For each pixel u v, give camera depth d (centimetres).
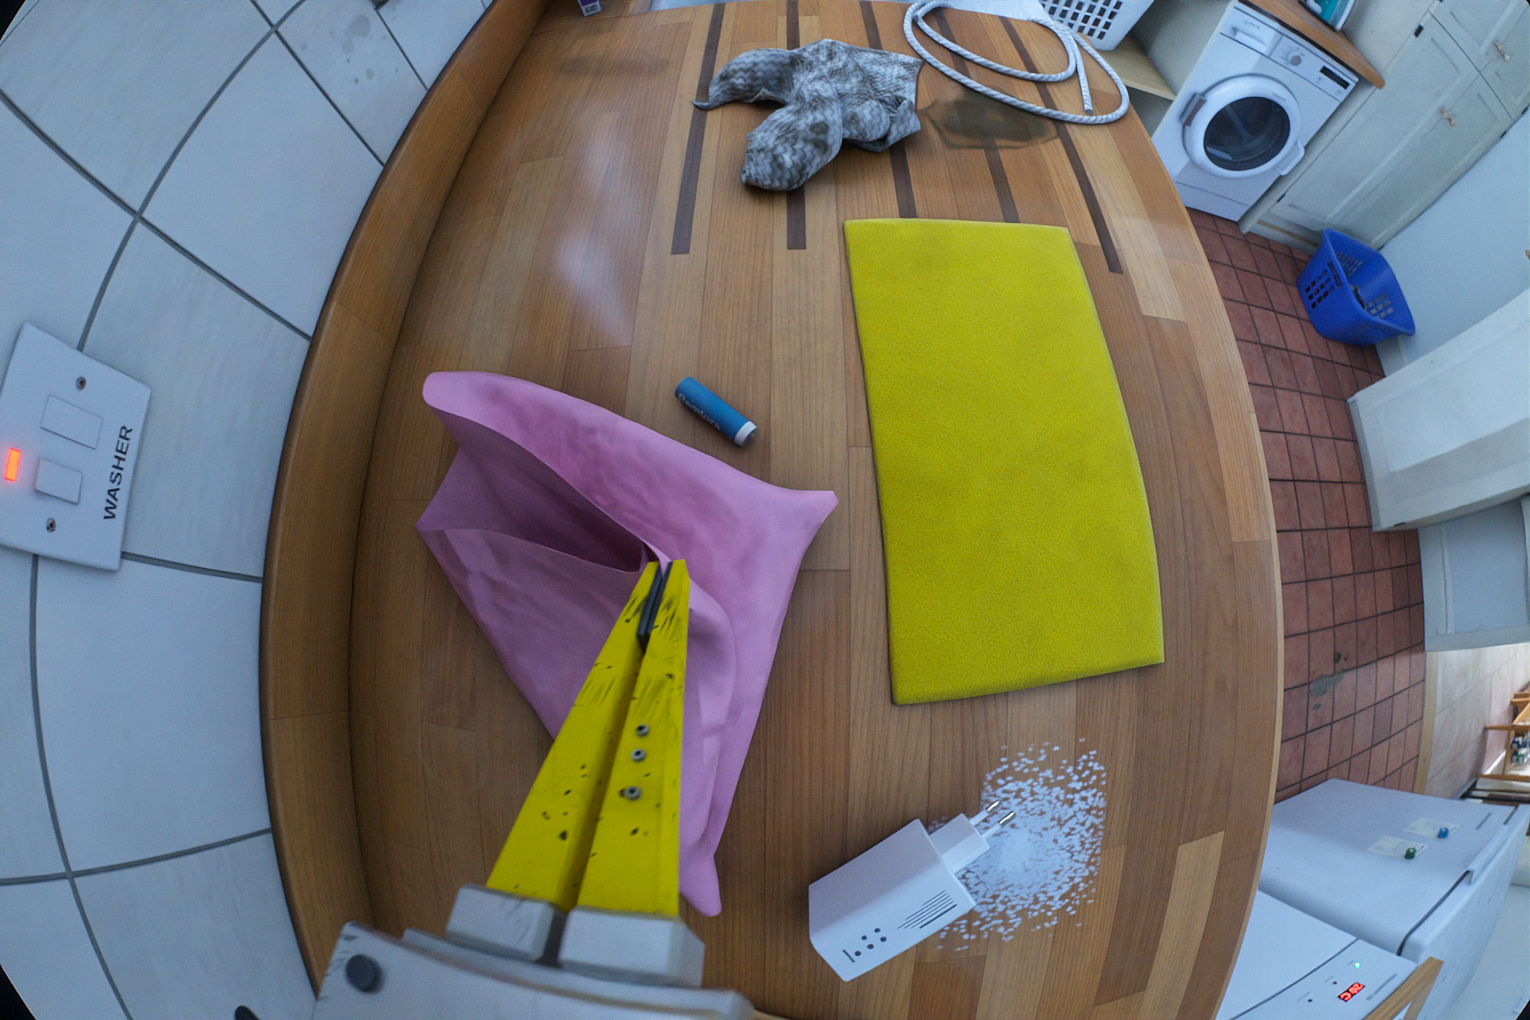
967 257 30.1
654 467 24.7
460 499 28.4
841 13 38.2
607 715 10.8
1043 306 29.2
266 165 17.1
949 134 33.4
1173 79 90.7
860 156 33.0
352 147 23.7
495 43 35.0
